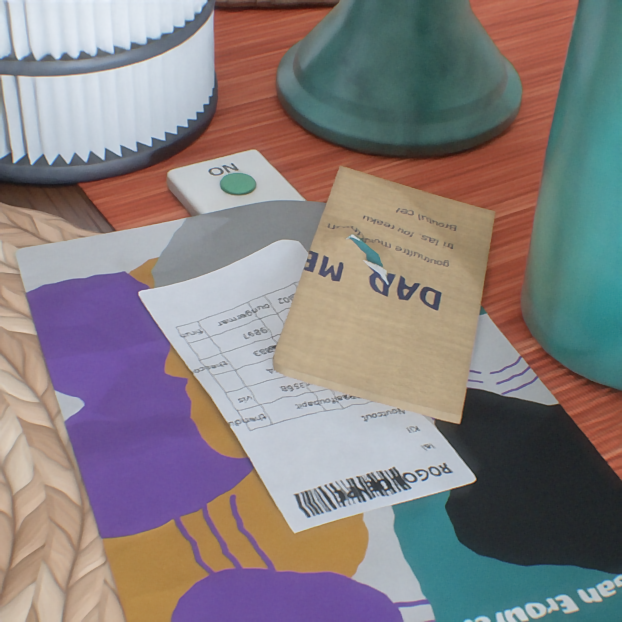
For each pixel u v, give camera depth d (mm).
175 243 436
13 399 375
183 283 418
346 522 342
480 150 509
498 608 328
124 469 353
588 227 367
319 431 368
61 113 460
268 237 436
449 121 500
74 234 440
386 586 327
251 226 441
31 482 349
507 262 450
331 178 488
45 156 475
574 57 356
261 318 405
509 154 507
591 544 346
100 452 358
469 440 377
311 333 397
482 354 408
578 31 353
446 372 395
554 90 549
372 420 377
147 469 353
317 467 356
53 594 320
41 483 349
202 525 338
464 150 506
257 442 361
